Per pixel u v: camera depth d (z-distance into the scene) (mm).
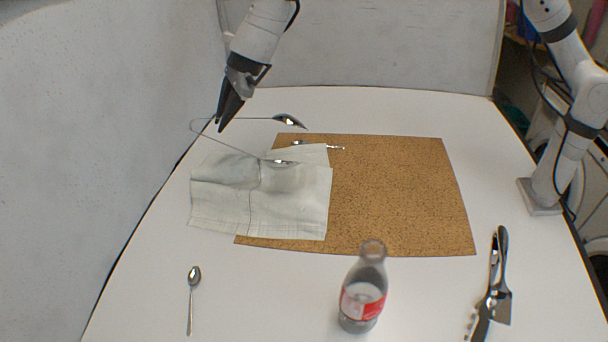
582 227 583
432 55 808
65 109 321
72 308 305
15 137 224
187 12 647
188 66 707
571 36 243
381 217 492
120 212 480
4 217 202
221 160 601
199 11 704
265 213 498
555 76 717
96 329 324
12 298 189
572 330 220
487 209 467
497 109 771
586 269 289
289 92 959
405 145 651
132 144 518
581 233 583
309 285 407
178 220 538
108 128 440
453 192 513
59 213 318
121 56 442
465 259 395
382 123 745
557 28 240
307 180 519
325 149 662
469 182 533
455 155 608
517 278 335
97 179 415
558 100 742
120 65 444
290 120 419
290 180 540
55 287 279
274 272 431
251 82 376
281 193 499
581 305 243
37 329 216
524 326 265
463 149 623
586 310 231
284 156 661
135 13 451
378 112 794
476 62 775
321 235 470
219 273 435
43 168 285
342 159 633
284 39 878
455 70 821
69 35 293
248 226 502
